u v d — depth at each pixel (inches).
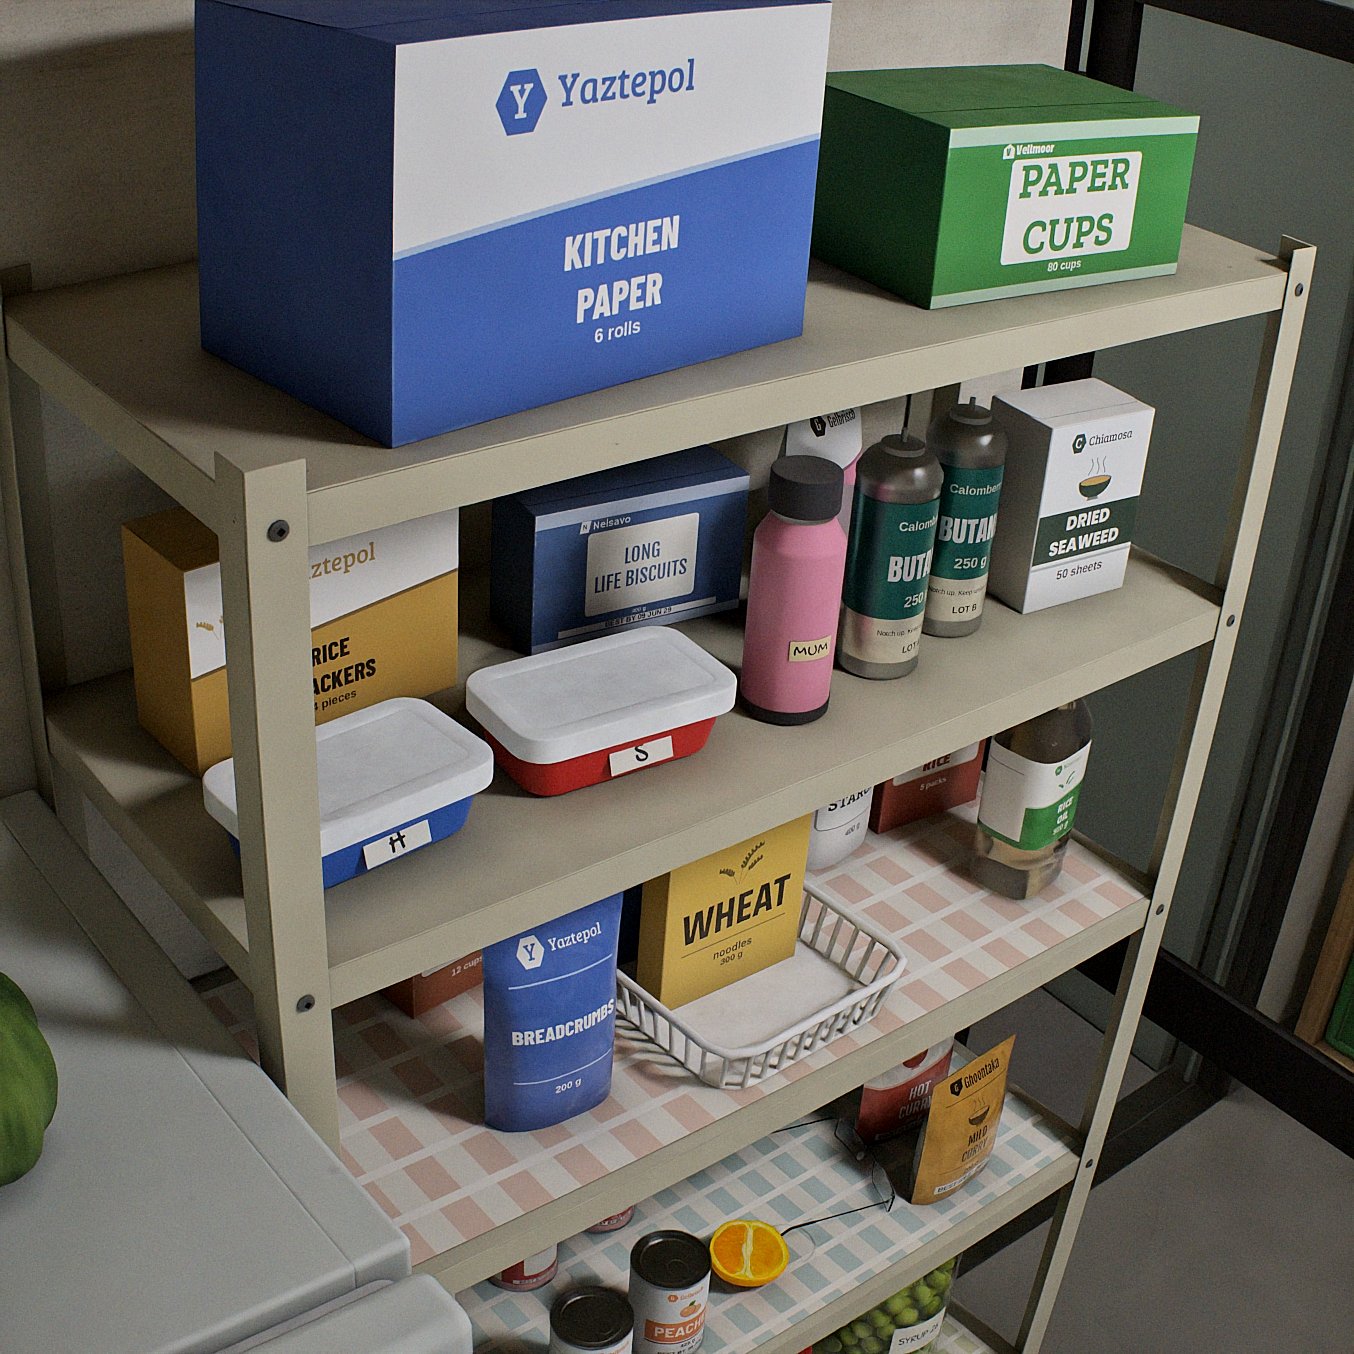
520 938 52.51
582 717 48.42
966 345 47.02
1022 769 64.70
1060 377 74.91
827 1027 60.54
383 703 48.26
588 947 53.68
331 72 35.59
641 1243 64.23
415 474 37.72
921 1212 71.82
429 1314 36.60
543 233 38.58
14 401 47.38
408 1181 53.27
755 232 43.17
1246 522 60.11
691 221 41.52
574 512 53.92
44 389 48.07
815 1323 66.48
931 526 53.63
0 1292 35.54
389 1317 36.42
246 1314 35.96
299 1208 38.71
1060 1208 78.73
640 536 55.66
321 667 50.04
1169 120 50.62
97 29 44.24
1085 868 69.57
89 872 48.58
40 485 49.02
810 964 63.41
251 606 36.38
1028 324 48.28
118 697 52.05
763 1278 66.74
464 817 47.06
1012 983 63.76
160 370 41.56
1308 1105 74.51
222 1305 36.05
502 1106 54.89
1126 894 68.22
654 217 40.65
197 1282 36.52
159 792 48.04
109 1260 36.76
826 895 63.60
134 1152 39.66
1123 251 52.01
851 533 54.26
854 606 54.89
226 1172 39.44
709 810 49.11
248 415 39.42
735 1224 68.64
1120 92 52.88
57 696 51.86
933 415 71.87
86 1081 41.51
